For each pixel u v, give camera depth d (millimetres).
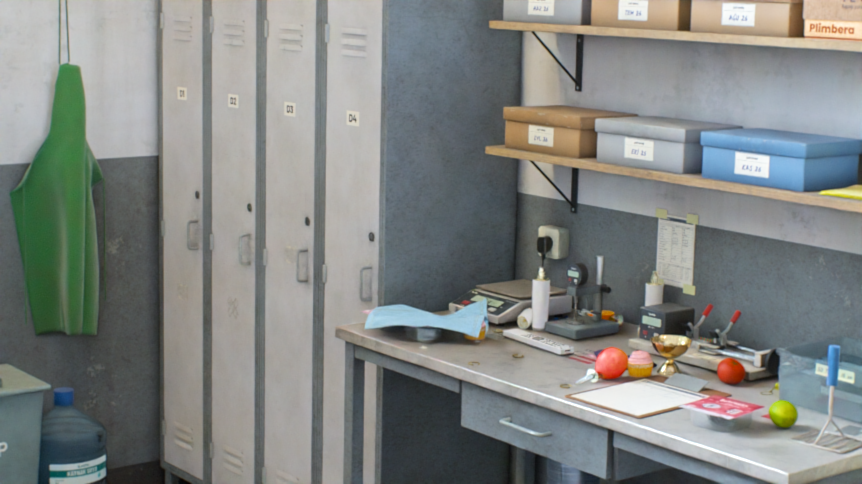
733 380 3684
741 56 3965
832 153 3609
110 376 5387
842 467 3150
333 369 4640
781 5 3569
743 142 3684
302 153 4676
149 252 5414
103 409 5388
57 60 5111
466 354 3942
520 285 4447
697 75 4085
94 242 5181
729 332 4070
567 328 4129
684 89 4124
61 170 5068
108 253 5319
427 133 4430
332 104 4534
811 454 3173
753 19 3637
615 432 3447
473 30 4481
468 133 4521
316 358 4704
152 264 5428
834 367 3224
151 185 5384
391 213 4390
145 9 5279
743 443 3238
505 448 4780
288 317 4808
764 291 3968
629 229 4322
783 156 3604
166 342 5426
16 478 4857
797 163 3575
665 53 4166
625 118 4087
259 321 4940
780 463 3110
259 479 5016
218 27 4991
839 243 3776
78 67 5064
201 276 5202
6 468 4830
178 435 5404
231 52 4942
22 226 5114
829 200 3481
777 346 3950
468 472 4700
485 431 3790
